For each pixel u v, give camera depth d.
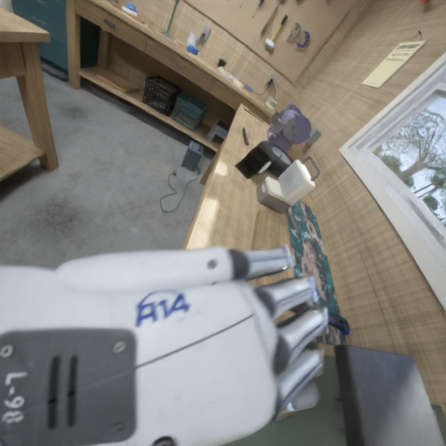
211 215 0.430
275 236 0.494
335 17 1.285
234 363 0.054
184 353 0.050
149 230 1.222
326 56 1.542
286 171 0.566
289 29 1.421
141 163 1.522
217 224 0.425
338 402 0.274
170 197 1.494
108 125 1.551
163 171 1.619
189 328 0.054
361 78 0.945
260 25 1.433
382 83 0.754
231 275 0.072
